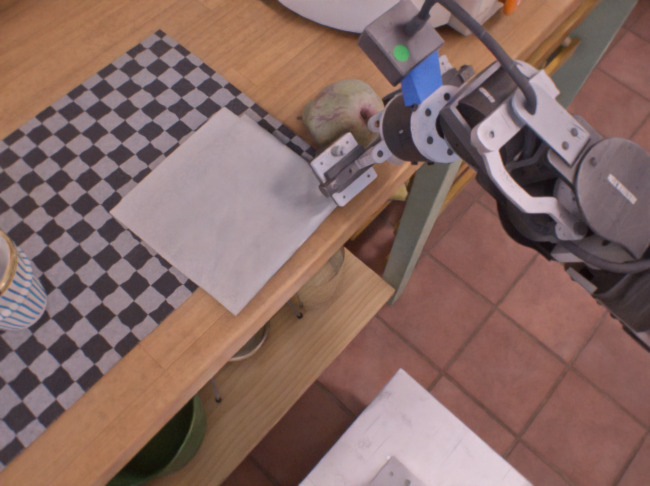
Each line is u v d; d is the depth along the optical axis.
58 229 0.512
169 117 0.570
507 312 1.438
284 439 1.290
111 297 0.486
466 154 0.377
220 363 0.490
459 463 0.837
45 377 0.455
